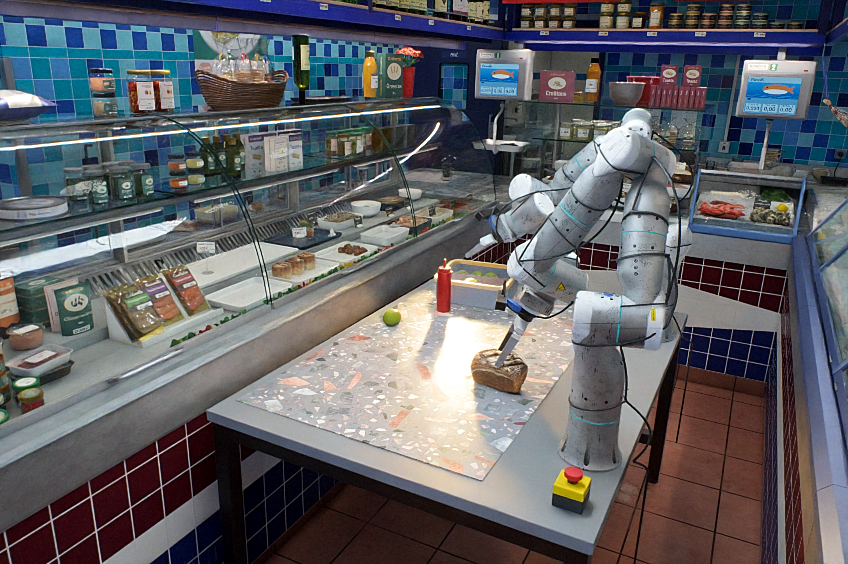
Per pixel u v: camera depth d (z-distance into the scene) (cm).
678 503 270.5
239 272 261.6
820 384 171.7
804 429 170.9
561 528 138.9
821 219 342.7
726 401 355.2
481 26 386.7
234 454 186.4
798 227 351.5
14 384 167.1
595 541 136.5
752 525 258.7
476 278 280.1
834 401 165.7
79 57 362.7
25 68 337.6
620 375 153.9
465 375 205.3
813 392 169.9
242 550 197.0
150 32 400.8
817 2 511.1
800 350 204.6
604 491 151.5
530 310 189.0
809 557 131.3
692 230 354.8
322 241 309.5
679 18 375.7
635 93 361.8
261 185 264.1
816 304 235.0
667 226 153.5
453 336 234.3
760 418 338.8
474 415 182.1
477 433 173.2
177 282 227.4
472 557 237.7
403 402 187.9
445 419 179.6
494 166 663.0
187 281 230.8
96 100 376.1
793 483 182.6
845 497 126.1
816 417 157.5
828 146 532.6
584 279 176.4
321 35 318.9
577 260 181.0
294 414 180.0
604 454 159.0
